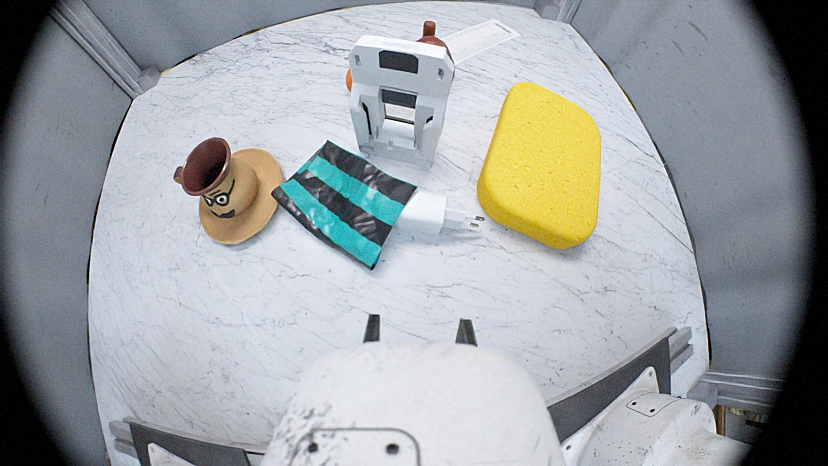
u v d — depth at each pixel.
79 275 0.211
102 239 0.246
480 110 0.305
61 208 0.186
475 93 0.314
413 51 0.162
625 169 0.288
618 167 0.288
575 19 0.383
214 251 0.248
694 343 0.209
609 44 0.334
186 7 0.259
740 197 0.162
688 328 0.183
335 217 0.245
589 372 0.212
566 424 0.159
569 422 0.159
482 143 0.290
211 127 0.299
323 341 0.225
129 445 0.130
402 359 0.057
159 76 0.348
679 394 0.188
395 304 0.237
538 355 0.221
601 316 0.231
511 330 0.230
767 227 0.125
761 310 0.126
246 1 0.313
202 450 0.141
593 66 0.356
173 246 0.248
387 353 0.060
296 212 0.243
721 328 0.189
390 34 0.353
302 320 0.230
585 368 0.214
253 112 0.304
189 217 0.259
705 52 0.155
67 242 0.192
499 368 0.057
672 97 0.242
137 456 0.126
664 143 0.290
